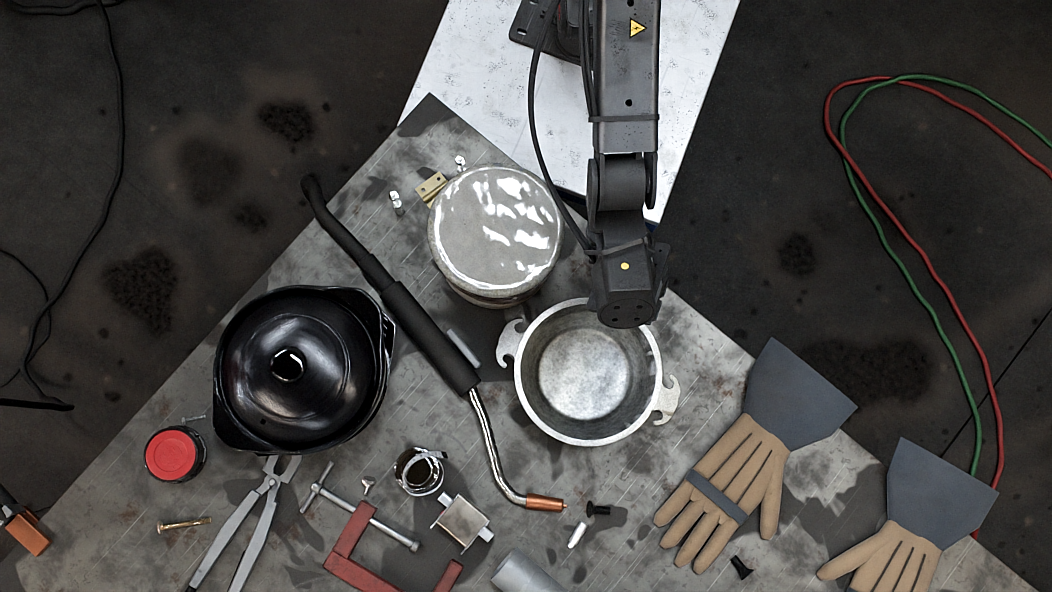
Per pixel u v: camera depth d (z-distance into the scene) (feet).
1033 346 6.723
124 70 6.883
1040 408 6.652
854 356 6.678
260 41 6.946
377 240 3.852
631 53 2.752
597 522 3.691
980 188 6.905
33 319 6.509
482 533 3.621
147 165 6.772
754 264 6.768
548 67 4.084
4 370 6.510
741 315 6.705
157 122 6.825
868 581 3.621
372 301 3.453
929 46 7.075
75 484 3.664
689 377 3.793
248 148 6.811
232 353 3.378
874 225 6.827
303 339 3.335
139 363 6.541
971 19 7.119
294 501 3.675
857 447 3.765
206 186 6.758
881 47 7.064
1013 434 6.618
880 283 6.769
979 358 6.699
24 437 6.440
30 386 6.497
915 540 3.655
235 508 3.665
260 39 6.948
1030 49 7.092
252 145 6.816
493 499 3.696
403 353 3.779
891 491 3.693
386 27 6.989
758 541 3.696
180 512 3.657
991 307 6.762
